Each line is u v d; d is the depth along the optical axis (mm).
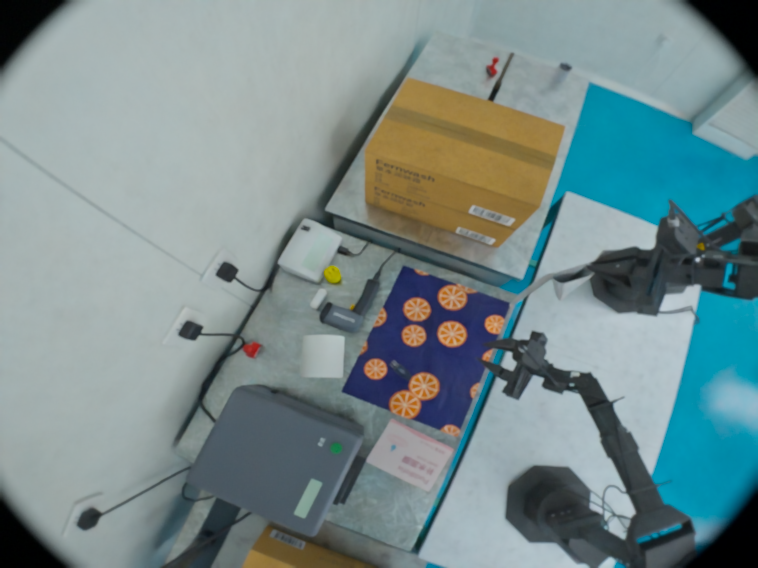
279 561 762
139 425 693
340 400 901
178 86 427
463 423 890
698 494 1494
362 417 890
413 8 1077
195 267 656
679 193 1964
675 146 2064
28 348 382
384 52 1039
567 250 1039
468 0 1783
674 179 1991
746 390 1641
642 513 476
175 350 713
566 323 977
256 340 939
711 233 721
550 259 1030
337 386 910
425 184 853
